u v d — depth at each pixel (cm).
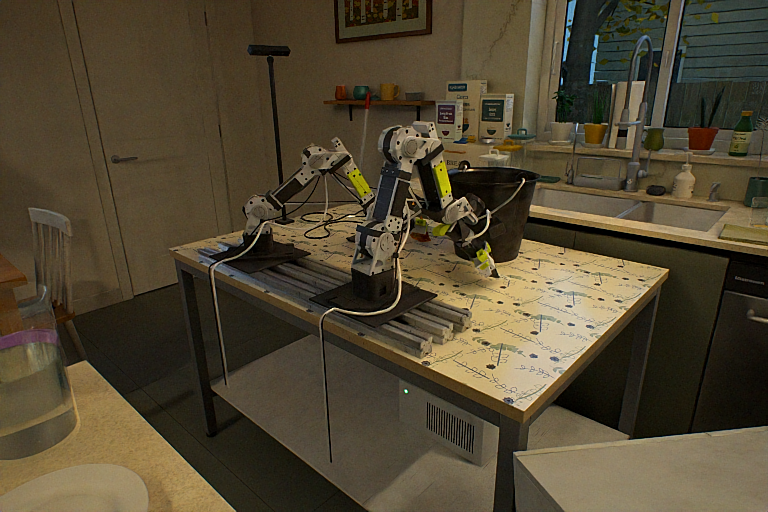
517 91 235.5
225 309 318.5
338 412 179.0
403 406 170.2
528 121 241.8
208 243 180.8
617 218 166.2
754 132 193.9
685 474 78.1
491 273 131.0
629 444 90.0
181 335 286.0
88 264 313.7
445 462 154.3
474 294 132.4
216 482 178.7
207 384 194.5
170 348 271.9
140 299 336.4
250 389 193.7
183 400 226.2
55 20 273.7
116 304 329.4
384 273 115.6
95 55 291.6
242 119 371.8
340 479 148.4
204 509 54.6
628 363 169.2
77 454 63.2
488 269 132.3
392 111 292.6
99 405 73.0
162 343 277.5
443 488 144.4
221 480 179.6
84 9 282.6
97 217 311.7
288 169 377.6
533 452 88.7
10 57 262.7
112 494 55.1
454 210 126.4
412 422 169.1
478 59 244.9
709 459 82.6
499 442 92.1
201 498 56.0
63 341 282.0
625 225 158.0
